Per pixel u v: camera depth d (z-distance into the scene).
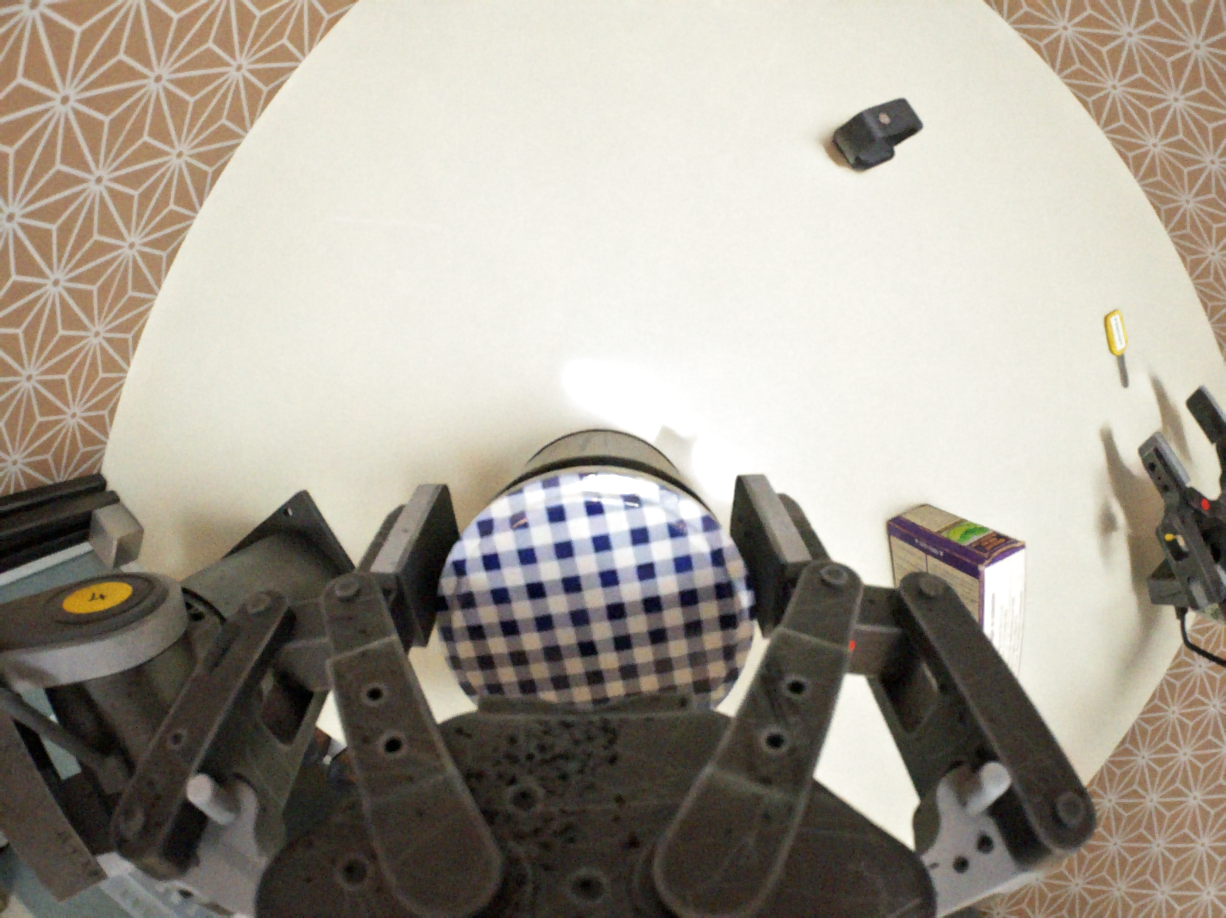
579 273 0.202
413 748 0.050
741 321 0.206
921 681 0.081
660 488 0.101
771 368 0.210
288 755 0.067
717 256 0.202
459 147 0.191
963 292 0.205
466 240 0.198
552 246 0.200
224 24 0.118
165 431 0.206
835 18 0.182
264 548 0.184
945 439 0.216
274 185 0.189
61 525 0.160
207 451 0.208
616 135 0.193
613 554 0.101
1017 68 0.183
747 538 0.112
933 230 0.201
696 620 0.104
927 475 0.218
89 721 0.070
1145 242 0.199
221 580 0.147
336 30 0.176
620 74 0.188
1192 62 0.082
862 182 0.197
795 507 0.113
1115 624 0.241
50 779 0.064
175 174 0.156
